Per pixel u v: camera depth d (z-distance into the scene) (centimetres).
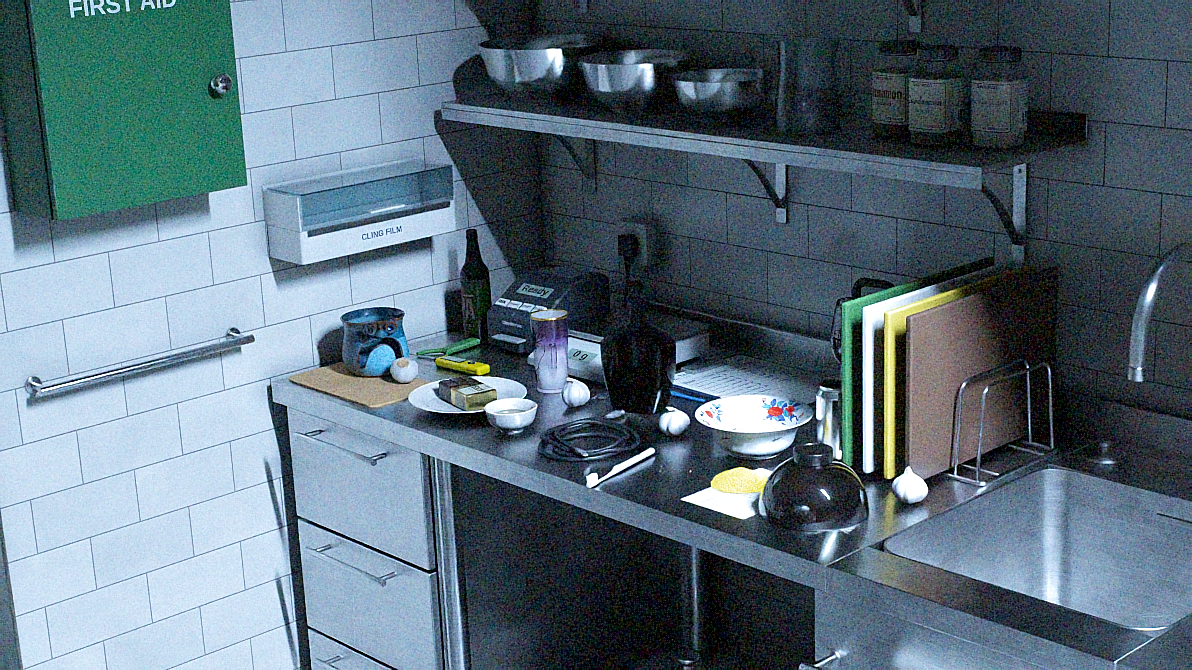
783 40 321.7
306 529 342.9
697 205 346.5
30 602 314.2
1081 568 275.8
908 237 310.8
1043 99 285.1
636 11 347.0
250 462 340.7
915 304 267.4
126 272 315.9
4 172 297.4
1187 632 218.7
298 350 343.9
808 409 287.7
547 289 350.1
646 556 351.6
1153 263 277.2
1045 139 282.5
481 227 369.8
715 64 335.0
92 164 291.3
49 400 310.0
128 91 293.5
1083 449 283.0
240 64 324.4
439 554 315.2
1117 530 270.0
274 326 339.2
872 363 269.1
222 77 301.4
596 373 326.2
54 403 310.8
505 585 326.9
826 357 327.5
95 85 289.3
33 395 307.8
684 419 296.2
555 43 358.7
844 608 244.0
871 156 276.9
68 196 289.4
